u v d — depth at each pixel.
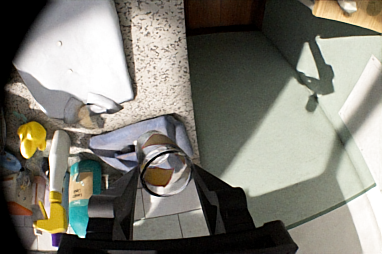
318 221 0.545
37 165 0.422
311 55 0.763
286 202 0.581
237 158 0.659
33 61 0.193
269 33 1.065
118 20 0.224
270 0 0.914
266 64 0.942
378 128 0.497
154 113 0.419
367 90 0.511
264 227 0.118
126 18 0.228
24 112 0.268
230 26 1.147
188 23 1.074
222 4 1.009
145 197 0.565
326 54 0.666
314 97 0.832
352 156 0.654
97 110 0.354
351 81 0.578
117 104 0.359
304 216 0.555
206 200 0.167
